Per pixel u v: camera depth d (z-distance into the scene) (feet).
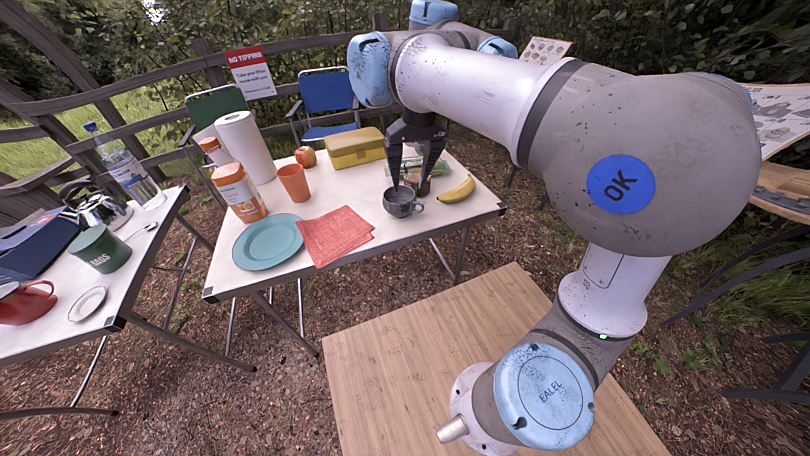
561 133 0.290
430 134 1.299
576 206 0.304
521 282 1.554
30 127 4.052
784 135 2.147
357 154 2.478
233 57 5.113
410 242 1.844
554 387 0.569
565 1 7.561
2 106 21.988
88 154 5.067
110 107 5.161
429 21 0.789
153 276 4.264
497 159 7.162
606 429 0.921
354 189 2.258
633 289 0.542
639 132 0.204
